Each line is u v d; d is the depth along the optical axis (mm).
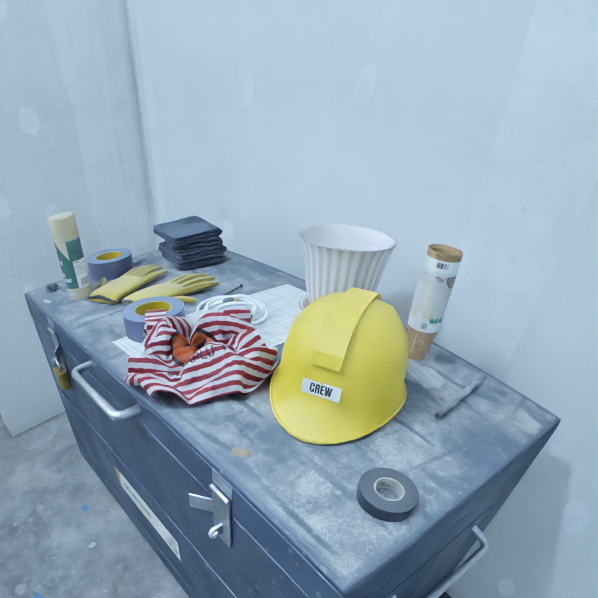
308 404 597
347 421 584
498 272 643
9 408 1685
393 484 525
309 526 510
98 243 1397
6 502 1564
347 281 676
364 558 481
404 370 573
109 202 1303
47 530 1471
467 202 611
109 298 897
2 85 883
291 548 512
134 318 751
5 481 1631
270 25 653
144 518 1155
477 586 1119
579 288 546
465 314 747
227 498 591
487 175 556
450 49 472
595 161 427
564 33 358
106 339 807
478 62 457
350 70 608
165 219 1389
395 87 573
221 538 692
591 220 477
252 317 804
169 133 1093
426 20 466
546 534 846
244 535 618
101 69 972
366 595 539
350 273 661
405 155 642
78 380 775
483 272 666
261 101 795
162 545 1136
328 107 691
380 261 647
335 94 662
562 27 355
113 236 1407
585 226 488
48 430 1793
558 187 486
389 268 828
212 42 777
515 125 477
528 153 489
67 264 863
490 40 426
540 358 667
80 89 988
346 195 796
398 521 507
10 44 819
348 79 623
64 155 1111
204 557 854
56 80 940
